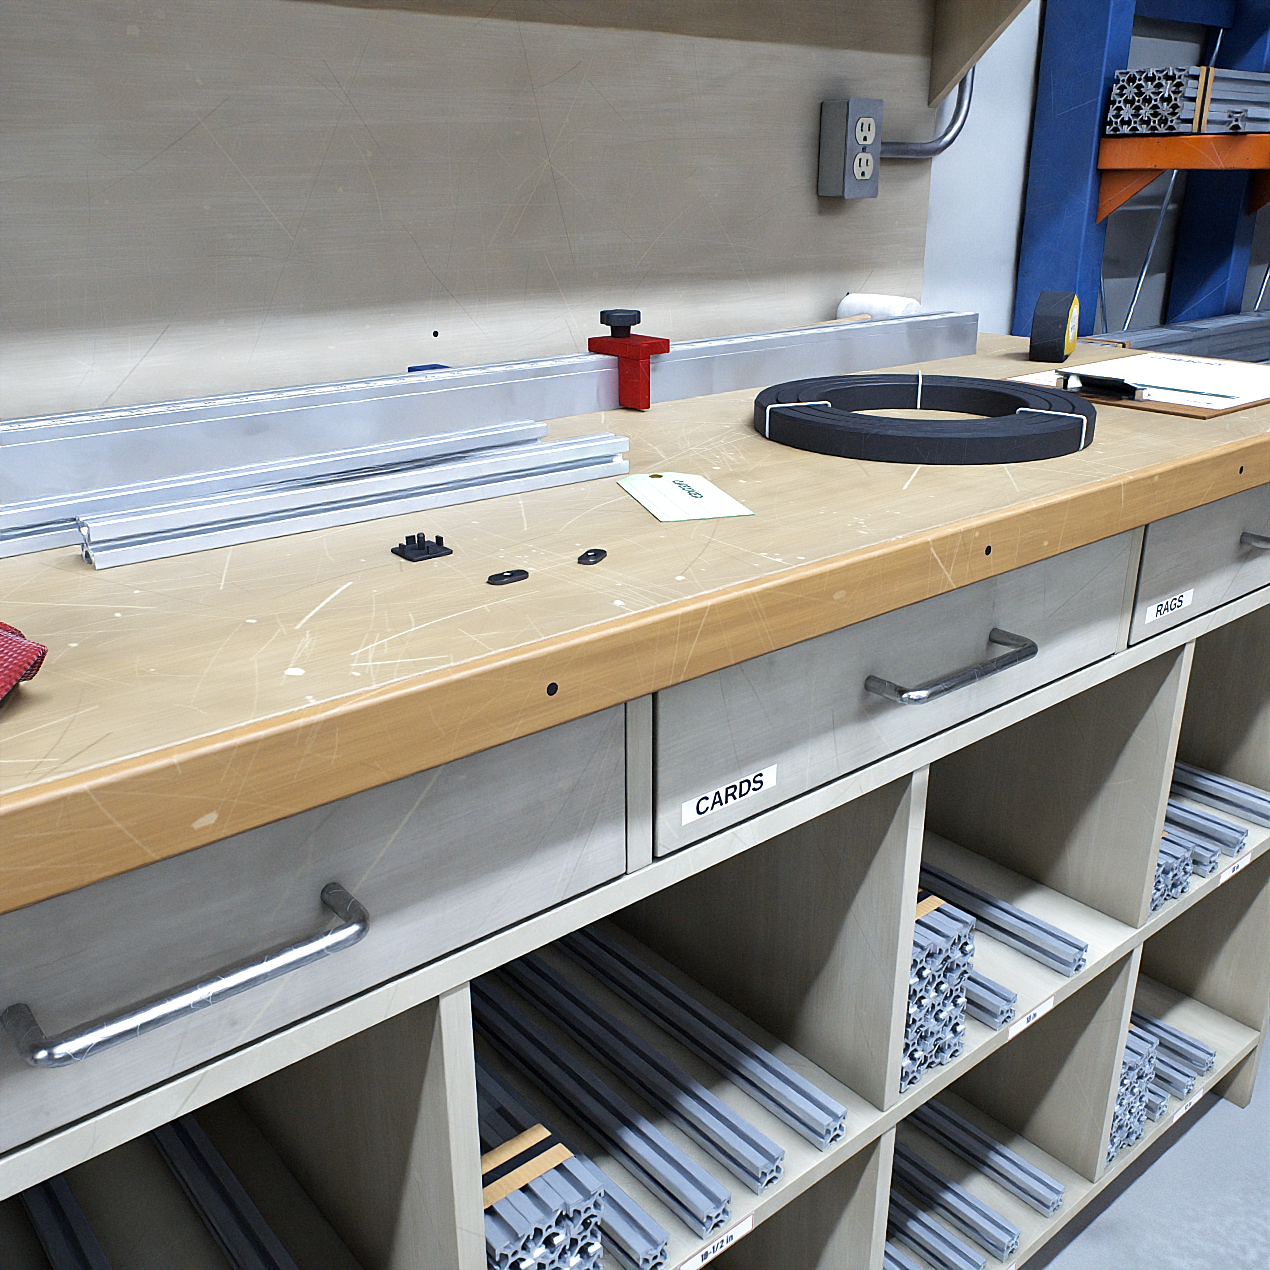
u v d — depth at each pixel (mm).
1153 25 1831
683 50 1274
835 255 1505
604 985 1073
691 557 667
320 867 533
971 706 845
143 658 530
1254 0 1847
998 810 1244
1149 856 1123
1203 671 1432
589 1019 991
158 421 826
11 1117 472
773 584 628
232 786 459
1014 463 879
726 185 1362
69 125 928
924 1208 1232
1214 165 1528
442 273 1165
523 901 618
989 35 1452
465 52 1119
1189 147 1546
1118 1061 1212
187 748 448
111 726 466
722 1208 822
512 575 632
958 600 799
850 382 1071
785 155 1406
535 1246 713
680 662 598
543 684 545
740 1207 844
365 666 522
